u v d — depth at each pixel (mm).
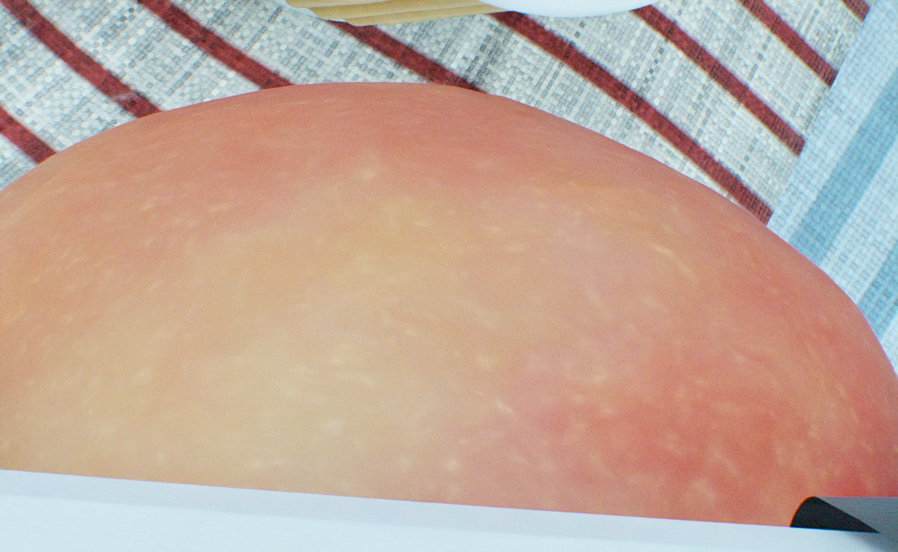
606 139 145
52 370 127
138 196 136
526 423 122
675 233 135
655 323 129
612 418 124
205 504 86
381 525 85
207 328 124
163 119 147
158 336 124
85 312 129
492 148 137
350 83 149
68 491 87
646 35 310
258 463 119
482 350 123
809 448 131
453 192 131
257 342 123
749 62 315
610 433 123
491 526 86
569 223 131
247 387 121
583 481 122
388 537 84
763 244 141
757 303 135
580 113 306
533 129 142
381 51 296
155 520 84
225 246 128
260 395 121
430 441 120
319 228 128
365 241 127
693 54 312
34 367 128
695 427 126
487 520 87
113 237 133
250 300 125
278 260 126
